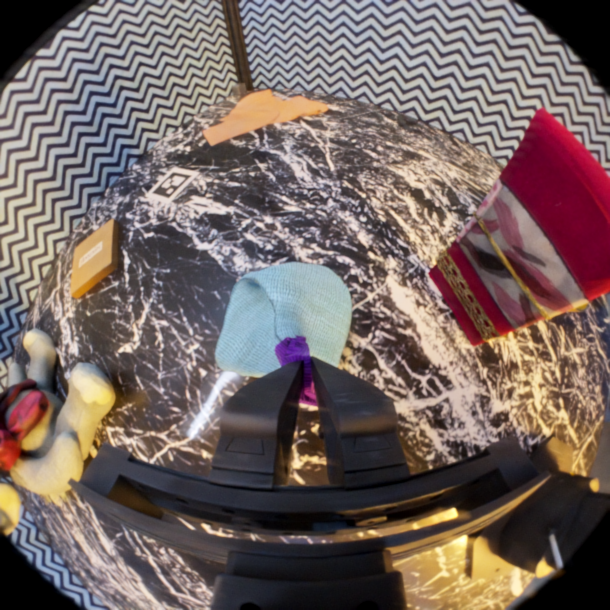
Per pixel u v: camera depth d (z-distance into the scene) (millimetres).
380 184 258
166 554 111
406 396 171
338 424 65
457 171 273
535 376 158
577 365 149
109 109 211
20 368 141
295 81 387
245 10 203
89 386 141
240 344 142
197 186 276
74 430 128
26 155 117
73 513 110
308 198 251
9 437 60
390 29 180
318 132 311
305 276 156
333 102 367
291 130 318
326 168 272
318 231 233
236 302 155
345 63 297
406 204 244
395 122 330
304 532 51
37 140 122
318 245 227
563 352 160
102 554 89
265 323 151
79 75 108
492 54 115
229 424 64
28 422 90
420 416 163
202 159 302
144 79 223
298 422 170
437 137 314
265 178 270
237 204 255
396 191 253
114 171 308
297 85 396
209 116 377
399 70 260
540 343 171
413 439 157
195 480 50
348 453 57
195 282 220
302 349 133
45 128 122
